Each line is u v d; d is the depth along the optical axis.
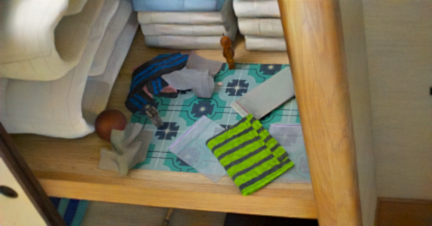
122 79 2.402
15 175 2.072
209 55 2.390
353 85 1.898
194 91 2.270
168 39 2.408
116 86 2.387
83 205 3.030
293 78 1.490
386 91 2.283
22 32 1.938
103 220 3.026
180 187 2.079
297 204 1.994
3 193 2.175
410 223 2.637
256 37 2.309
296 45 1.408
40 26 1.939
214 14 2.281
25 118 2.169
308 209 2.002
